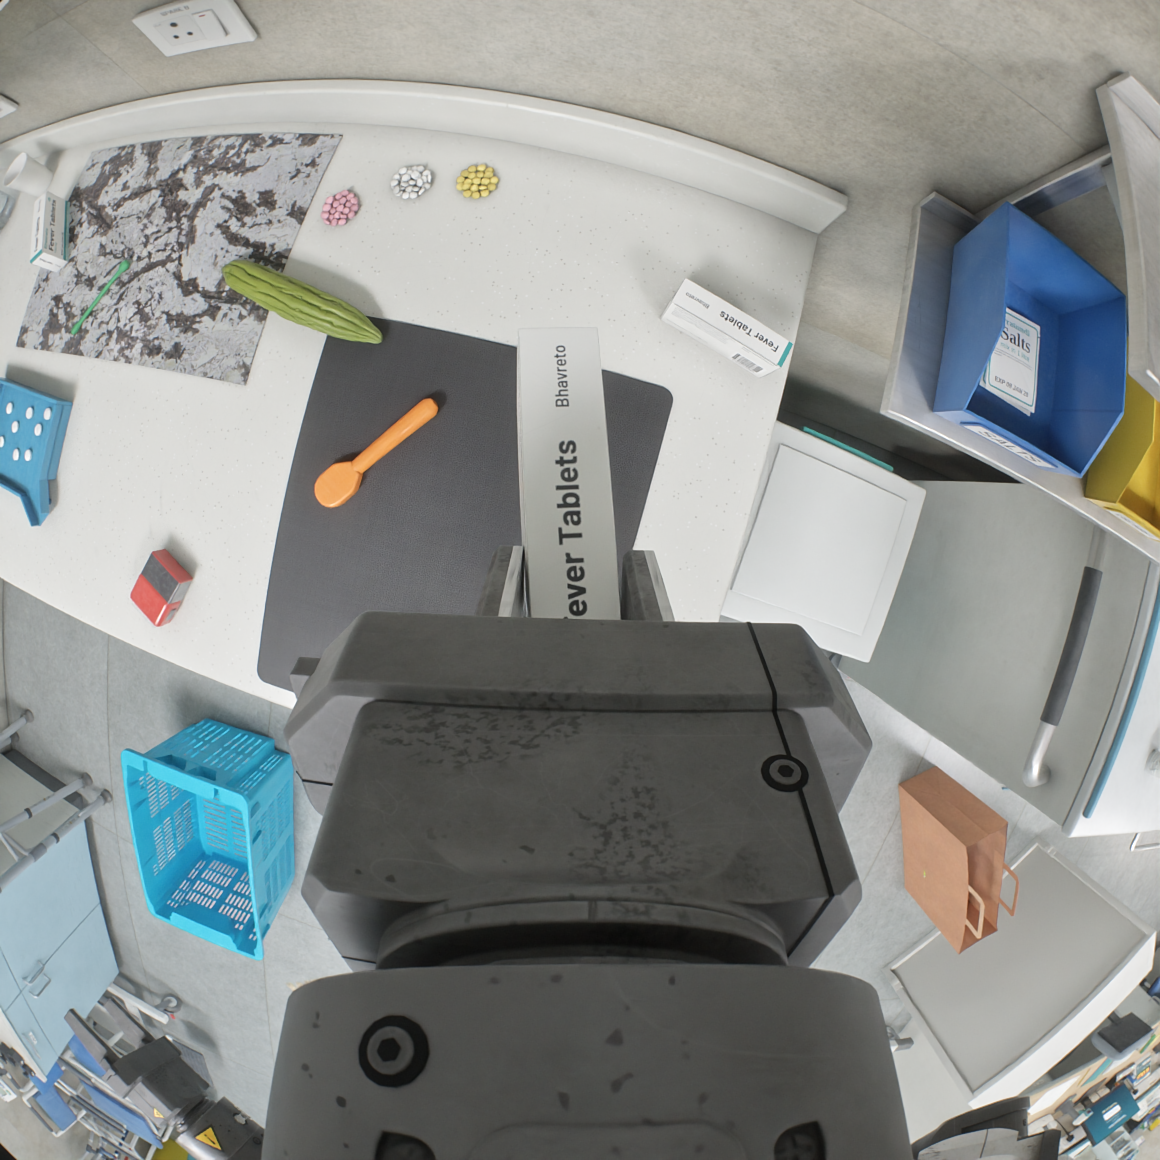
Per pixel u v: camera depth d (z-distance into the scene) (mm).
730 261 514
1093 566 574
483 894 69
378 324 503
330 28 316
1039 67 178
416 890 72
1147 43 86
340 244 491
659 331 521
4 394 456
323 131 468
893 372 411
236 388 503
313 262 491
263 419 510
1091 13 100
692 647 118
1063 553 720
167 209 462
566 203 499
